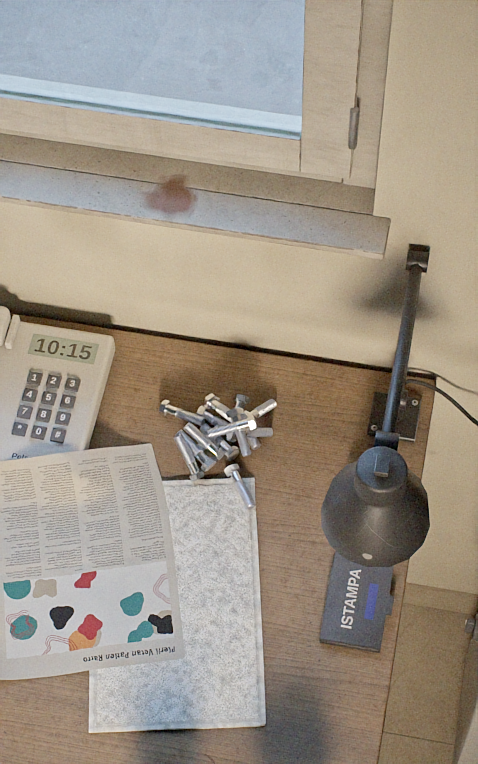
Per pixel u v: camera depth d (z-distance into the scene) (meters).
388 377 1.980
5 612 1.830
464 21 1.440
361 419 1.951
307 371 1.986
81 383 1.943
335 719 1.763
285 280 1.867
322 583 1.844
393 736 2.516
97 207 1.733
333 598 1.818
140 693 1.777
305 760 1.740
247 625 1.815
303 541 1.871
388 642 1.806
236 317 1.960
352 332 1.938
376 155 1.689
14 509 1.897
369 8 1.500
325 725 1.759
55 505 1.896
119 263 1.905
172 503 1.893
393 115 1.572
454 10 1.430
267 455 1.928
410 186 1.665
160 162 1.762
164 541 1.867
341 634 1.796
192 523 1.879
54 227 1.864
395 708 2.539
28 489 1.899
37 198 1.740
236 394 1.933
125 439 1.942
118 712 1.767
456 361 1.949
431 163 1.625
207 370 1.989
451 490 2.253
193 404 1.965
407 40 1.476
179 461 1.926
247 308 1.937
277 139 1.672
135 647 1.803
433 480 2.237
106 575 1.848
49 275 1.960
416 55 1.491
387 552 1.610
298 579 1.847
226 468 1.902
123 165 1.761
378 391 1.970
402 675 2.566
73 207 1.735
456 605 2.594
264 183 1.745
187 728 1.757
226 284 1.899
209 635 1.810
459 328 1.884
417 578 2.545
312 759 1.741
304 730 1.757
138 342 2.011
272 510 1.891
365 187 1.740
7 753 1.750
